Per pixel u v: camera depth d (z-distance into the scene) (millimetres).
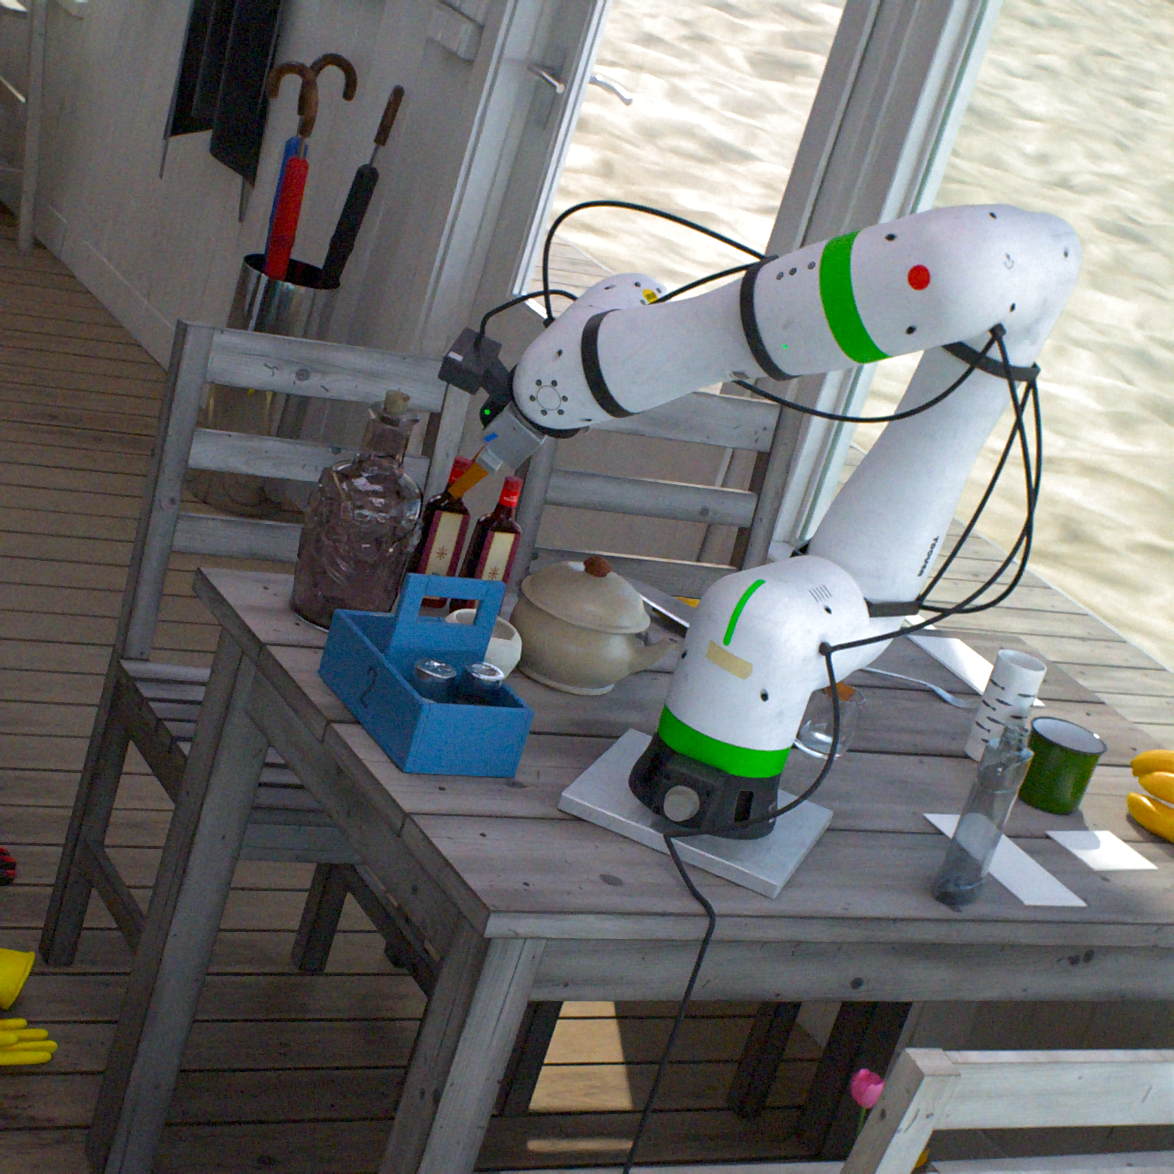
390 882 2838
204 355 3551
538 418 2876
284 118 5932
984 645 3673
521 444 3087
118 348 6433
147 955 3291
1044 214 2774
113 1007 3755
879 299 2615
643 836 2788
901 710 3358
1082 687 3626
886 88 4205
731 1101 3964
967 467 2852
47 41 7110
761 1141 3907
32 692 4598
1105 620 6620
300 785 3436
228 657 3146
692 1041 4121
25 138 6845
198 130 6232
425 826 2692
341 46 5725
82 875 3765
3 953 3657
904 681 3457
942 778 3192
